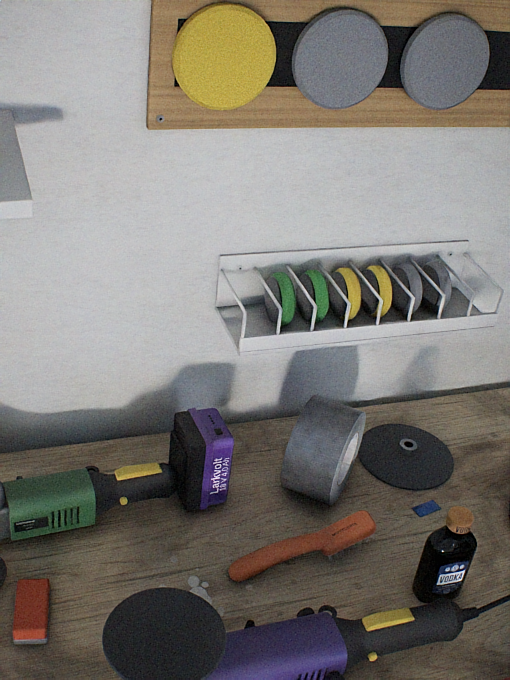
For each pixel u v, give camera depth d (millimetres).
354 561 1122
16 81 962
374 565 1119
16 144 892
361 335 1184
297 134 1115
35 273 1105
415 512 1211
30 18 929
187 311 1215
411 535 1172
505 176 1264
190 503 1150
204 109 1042
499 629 1050
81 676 935
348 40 1022
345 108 1078
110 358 1217
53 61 963
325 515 1188
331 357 1352
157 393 1280
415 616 976
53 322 1154
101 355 1209
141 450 1259
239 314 1210
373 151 1167
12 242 1070
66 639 973
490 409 1438
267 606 1045
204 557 1100
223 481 1150
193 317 1224
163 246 1144
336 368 1369
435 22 1049
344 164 1163
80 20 947
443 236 1289
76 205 1071
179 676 811
